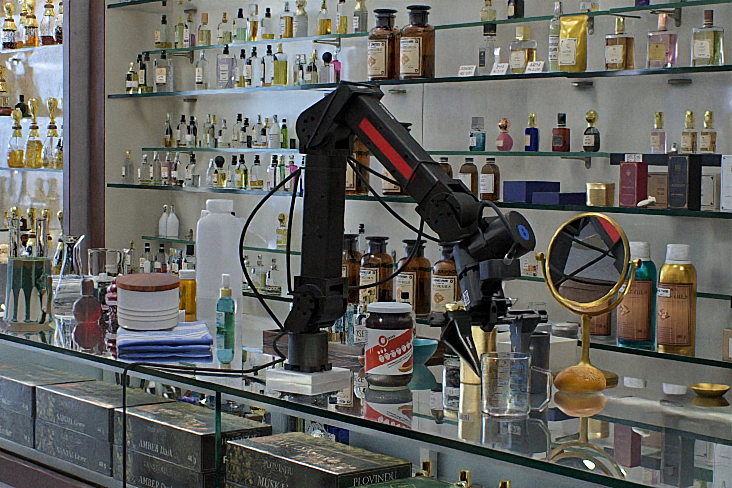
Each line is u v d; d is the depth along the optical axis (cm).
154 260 503.6
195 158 494.0
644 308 316.8
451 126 393.9
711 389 209.7
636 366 346.1
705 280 329.6
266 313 464.2
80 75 496.5
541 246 369.1
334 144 216.1
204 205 490.5
